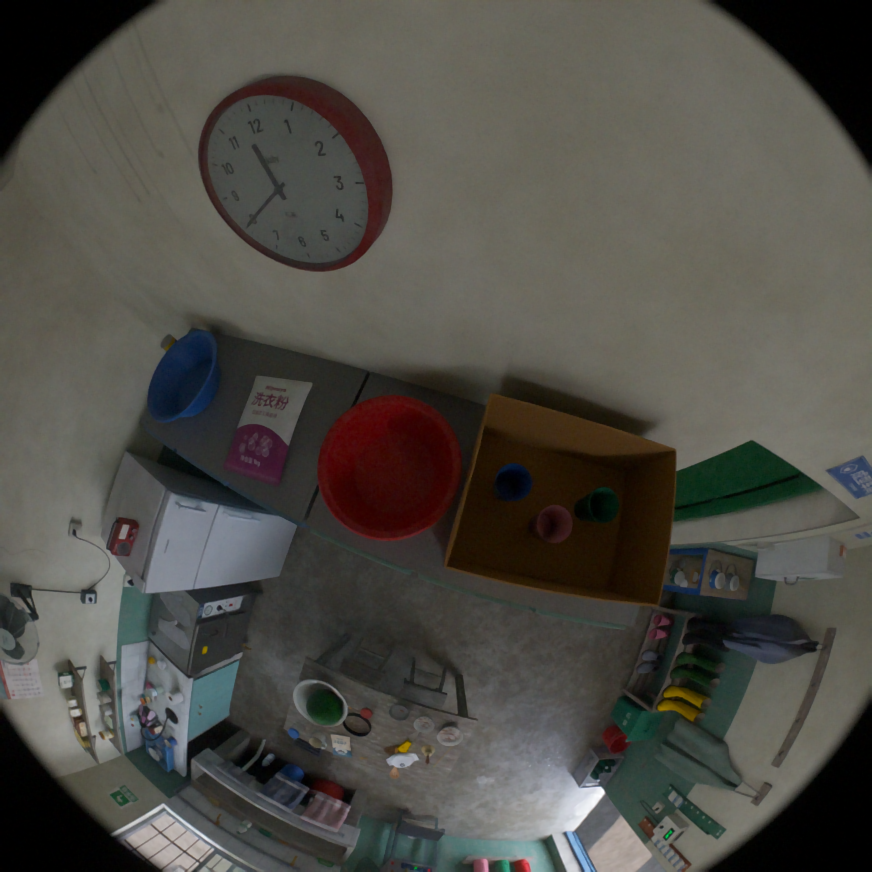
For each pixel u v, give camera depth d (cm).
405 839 104.4
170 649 121.6
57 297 48.5
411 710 125.8
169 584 101.1
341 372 77.1
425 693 151.8
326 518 64.6
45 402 56.0
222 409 75.4
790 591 78.1
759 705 52.1
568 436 57.0
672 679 131.2
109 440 100.0
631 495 59.3
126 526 86.9
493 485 63.1
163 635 124.8
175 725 100.4
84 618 72.5
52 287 43.7
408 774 107.3
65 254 43.5
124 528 85.8
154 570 91.6
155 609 131.1
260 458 65.7
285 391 71.7
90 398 83.4
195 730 114.1
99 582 90.8
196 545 120.4
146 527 95.1
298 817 83.7
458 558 60.6
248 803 85.5
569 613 55.3
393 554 61.7
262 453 66.0
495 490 59.2
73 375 70.2
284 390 71.9
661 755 91.3
